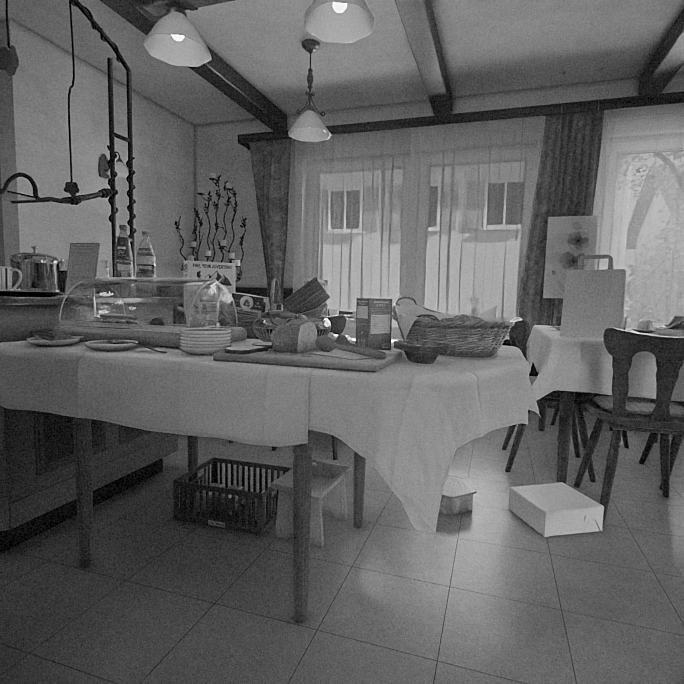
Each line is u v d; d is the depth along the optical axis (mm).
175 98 4314
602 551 1756
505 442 2906
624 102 3559
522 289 3933
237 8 2935
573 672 1179
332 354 1220
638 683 1150
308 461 1289
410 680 1144
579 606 1436
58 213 3515
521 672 1176
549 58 3456
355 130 4219
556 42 3240
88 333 1552
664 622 1372
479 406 1127
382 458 985
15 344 1488
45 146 3389
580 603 1450
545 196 3821
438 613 1389
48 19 3100
